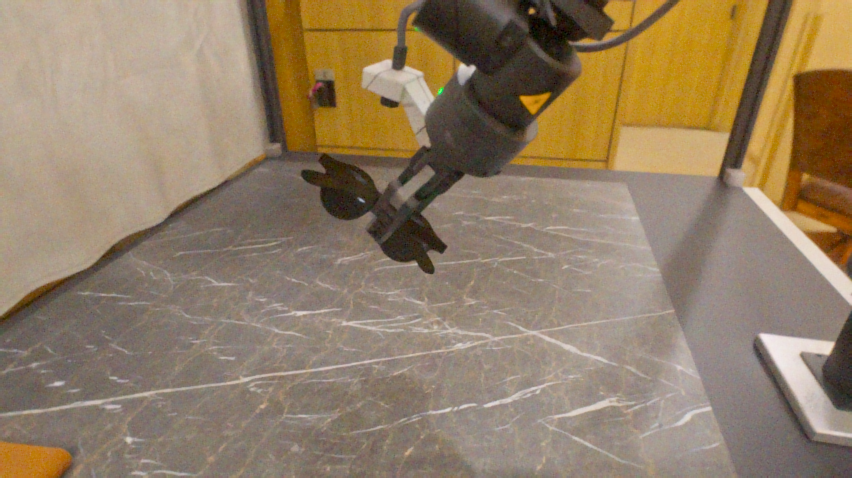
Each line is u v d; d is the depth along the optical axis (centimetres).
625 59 123.8
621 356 52.3
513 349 53.6
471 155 33.8
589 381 49.1
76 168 69.6
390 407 46.5
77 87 68.9
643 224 80.6
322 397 47.8
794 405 45.1
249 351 54.0
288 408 46.6
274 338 55.9
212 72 96.4
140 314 60.4
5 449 40.2
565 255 71.7
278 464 41.2
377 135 148.7
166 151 86.6
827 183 202.9
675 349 53.1
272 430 44.3
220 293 64.3
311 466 40.9
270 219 84.4
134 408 46.9
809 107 191.1
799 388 46.0
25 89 60.9
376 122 146.7
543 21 31.8
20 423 45.4
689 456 41.2
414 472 40.3
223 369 51.5
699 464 40.5
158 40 81.9
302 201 91.2
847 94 176.2
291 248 75.0
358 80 141.8
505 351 53.3
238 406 46.9
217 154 99.1
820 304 60.1
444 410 46.1
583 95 130.3
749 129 91.7
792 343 51.6
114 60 73.1
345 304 61.6
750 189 93.9
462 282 65.7
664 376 49.5
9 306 62.1
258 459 41.6
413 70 38.1
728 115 414.0
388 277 67.1
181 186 91.2
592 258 70.8
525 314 59.2
